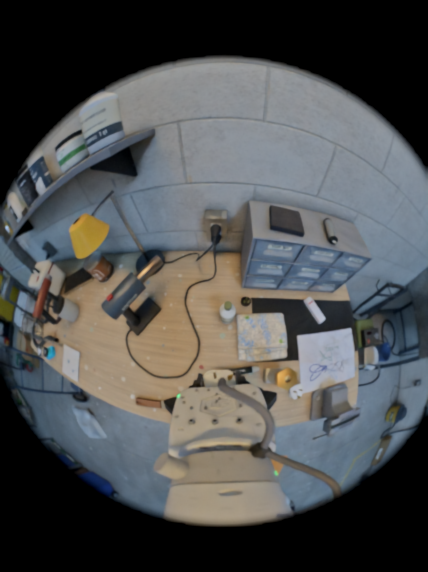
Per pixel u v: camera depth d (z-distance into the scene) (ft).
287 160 0.938
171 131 0.719
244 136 0.788
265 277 1.659
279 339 1.594
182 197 1.391
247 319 1.685
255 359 1.532
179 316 1.766
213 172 1.134
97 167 0.558
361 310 4.424
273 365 1.526
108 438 2.573
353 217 1.303
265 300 1.856
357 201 1.087
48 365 3.356
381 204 0.952
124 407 1.237
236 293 1.898
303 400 1.320
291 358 1.547
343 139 0.533
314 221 1.264
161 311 1.789
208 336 1.671
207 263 2.089
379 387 3.235
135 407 1.259
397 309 4.179
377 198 0.915
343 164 0.777
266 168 1.053
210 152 0.945
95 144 0.390
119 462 2.026
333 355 1.527
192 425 0.323
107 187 1.116
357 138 0.434
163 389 1.394
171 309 1.802
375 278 2.398
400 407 1.740
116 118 0.315
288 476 2.057
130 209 1.467
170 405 0.501
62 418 2.241
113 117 0.287
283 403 1.326
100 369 1.414
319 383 1.390
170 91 0.320
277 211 1.212
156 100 0.380
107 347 1.554
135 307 1.803
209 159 1.010
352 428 2.666
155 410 1.272
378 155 0.445
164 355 1.564
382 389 3.143
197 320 1.749
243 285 1.859
